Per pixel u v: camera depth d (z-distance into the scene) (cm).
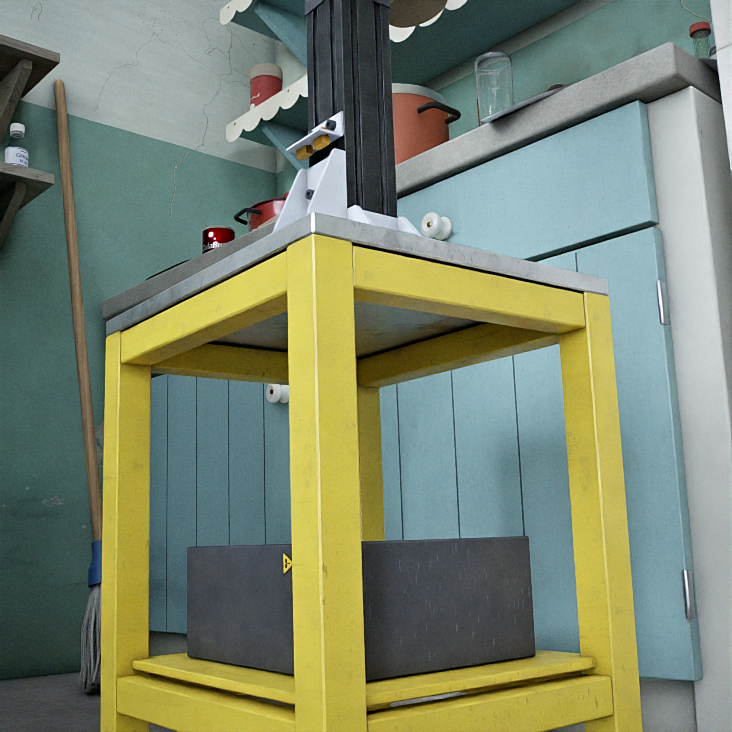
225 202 237.8
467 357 90.8
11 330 194.3
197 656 82.5
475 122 197.3
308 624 58.8
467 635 72.5
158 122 227.9
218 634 79.8
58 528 194.2
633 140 107.6
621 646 74.6
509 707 66.3
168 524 176.7
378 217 86.1
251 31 253.3
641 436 102.9
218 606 80.2
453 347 92.5
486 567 74.9
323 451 60.0
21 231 199.3
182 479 174.5
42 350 198.3
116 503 85.2
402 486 130.4
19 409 192.7
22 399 193.5
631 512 102.8
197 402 173.3
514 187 120.6
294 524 61.1
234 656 77.3
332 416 60.9
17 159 183.9
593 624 75.5
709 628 96.6
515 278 75.1
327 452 60.2
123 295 197.4
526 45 188.6
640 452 102.8
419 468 128.2
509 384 117.8
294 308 63.5
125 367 88.0
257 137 235.8
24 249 199.1
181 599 170.6
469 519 120.5
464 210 126.9
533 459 113.8
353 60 89.6
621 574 76.1
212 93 240.7
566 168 114.5
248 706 65.5
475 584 73.9
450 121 164.5
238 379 98.1
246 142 245.7
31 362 196.2
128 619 83.9
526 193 118.9
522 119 118.8
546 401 113.2
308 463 60.4
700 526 98.6
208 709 68.5
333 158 84.8
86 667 159.4
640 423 103.1
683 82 104.5
